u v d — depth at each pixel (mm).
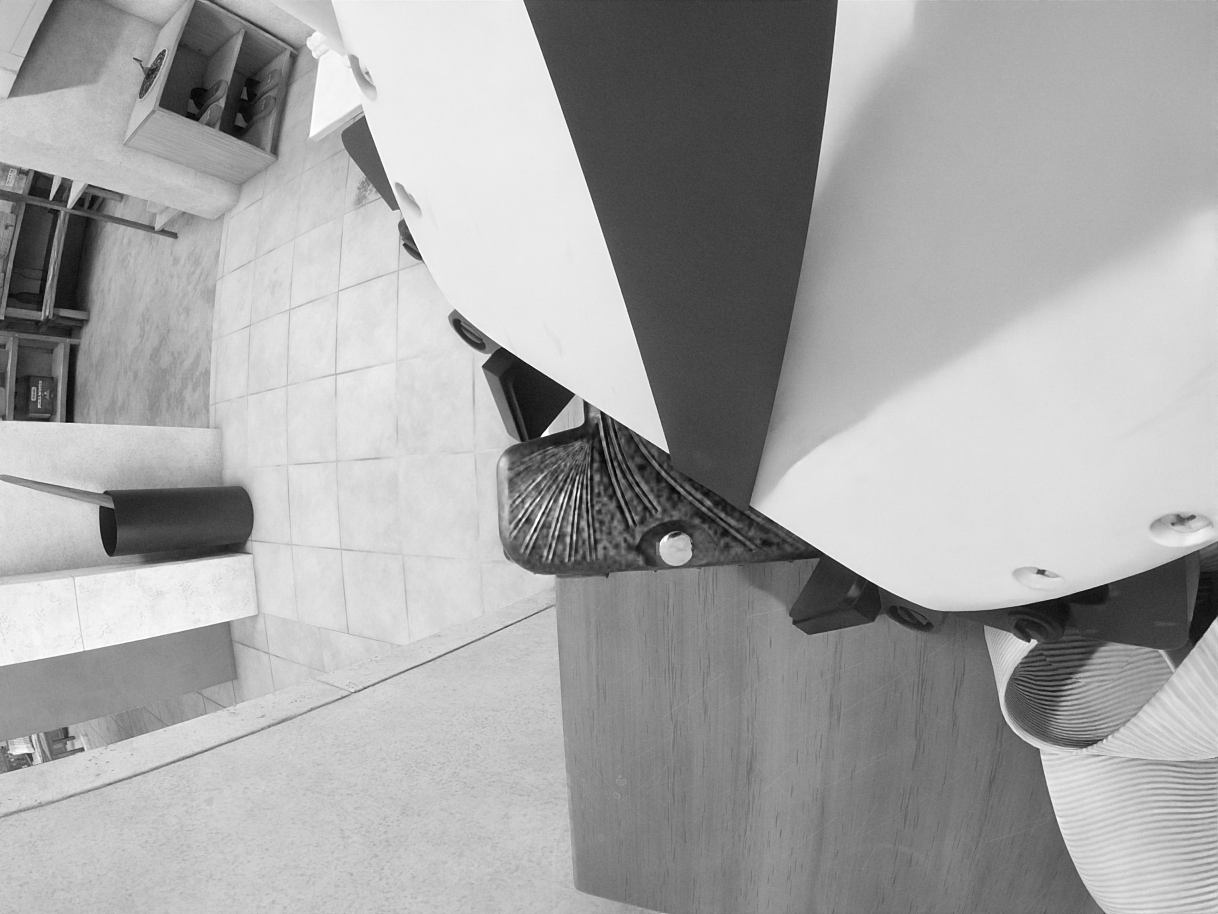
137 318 2201
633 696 227
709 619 213
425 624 1317
